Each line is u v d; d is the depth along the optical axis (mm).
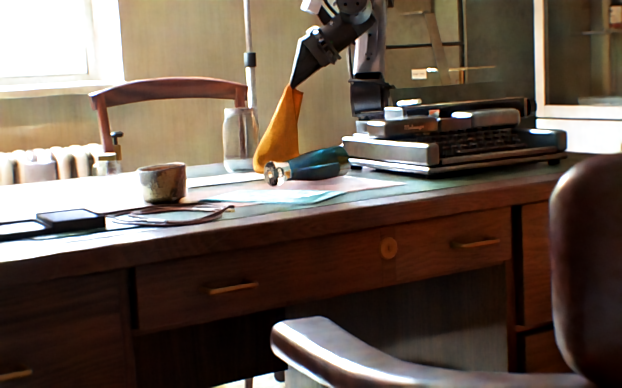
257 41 3934
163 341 2272
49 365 1378
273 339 1183
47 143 3549
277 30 3975
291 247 1557
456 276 1915
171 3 3742
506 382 910
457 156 2018
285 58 4003
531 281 1816
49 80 3762
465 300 1902
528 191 1766
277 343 1172
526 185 1764
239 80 3908
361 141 2041
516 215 1802
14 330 1350
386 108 2124
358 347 1081
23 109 3498
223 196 1763
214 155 3879
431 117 2013
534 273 1819
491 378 929
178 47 3769
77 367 1398
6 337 1346
